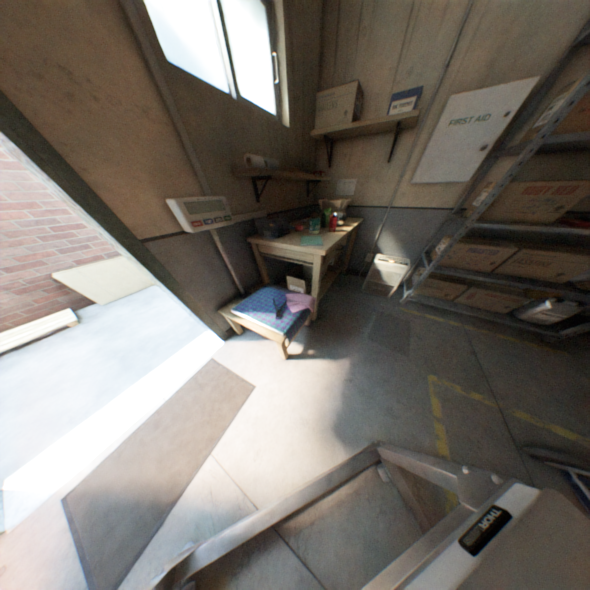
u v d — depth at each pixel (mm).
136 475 640
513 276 1061
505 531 178
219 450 700
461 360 1037
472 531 192
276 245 912
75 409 844
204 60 620
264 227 958
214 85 675
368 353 1094
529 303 1145
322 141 1287
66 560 496
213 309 1001
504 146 888
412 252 1552
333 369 1002
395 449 521
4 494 605
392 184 1272
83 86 380
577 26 644
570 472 573
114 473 645
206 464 665
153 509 570
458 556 179
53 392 918
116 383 955
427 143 1041
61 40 341
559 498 195
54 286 1393
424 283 1402
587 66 682
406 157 1131
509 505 206
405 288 1589
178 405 846
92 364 1064
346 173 1373
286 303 940
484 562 162
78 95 379
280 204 1206
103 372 1015
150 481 626
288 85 882
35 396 902
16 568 487
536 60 722
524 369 979
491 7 694
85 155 416
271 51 790
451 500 577
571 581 154
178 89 519
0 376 1006
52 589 460
